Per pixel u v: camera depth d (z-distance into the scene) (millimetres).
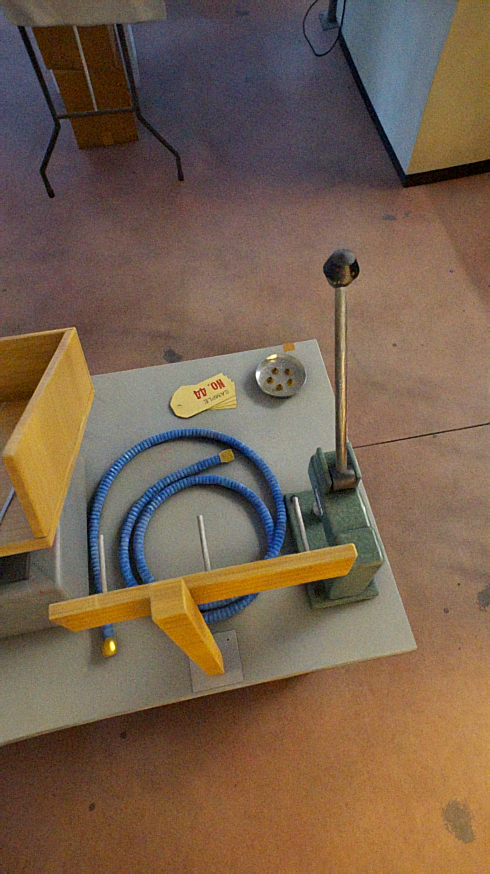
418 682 1485
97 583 821
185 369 1033
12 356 722
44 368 736
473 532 1685
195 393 999
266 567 418
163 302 2186
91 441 960
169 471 926
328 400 990
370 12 2570
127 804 1373
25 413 486
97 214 2447
